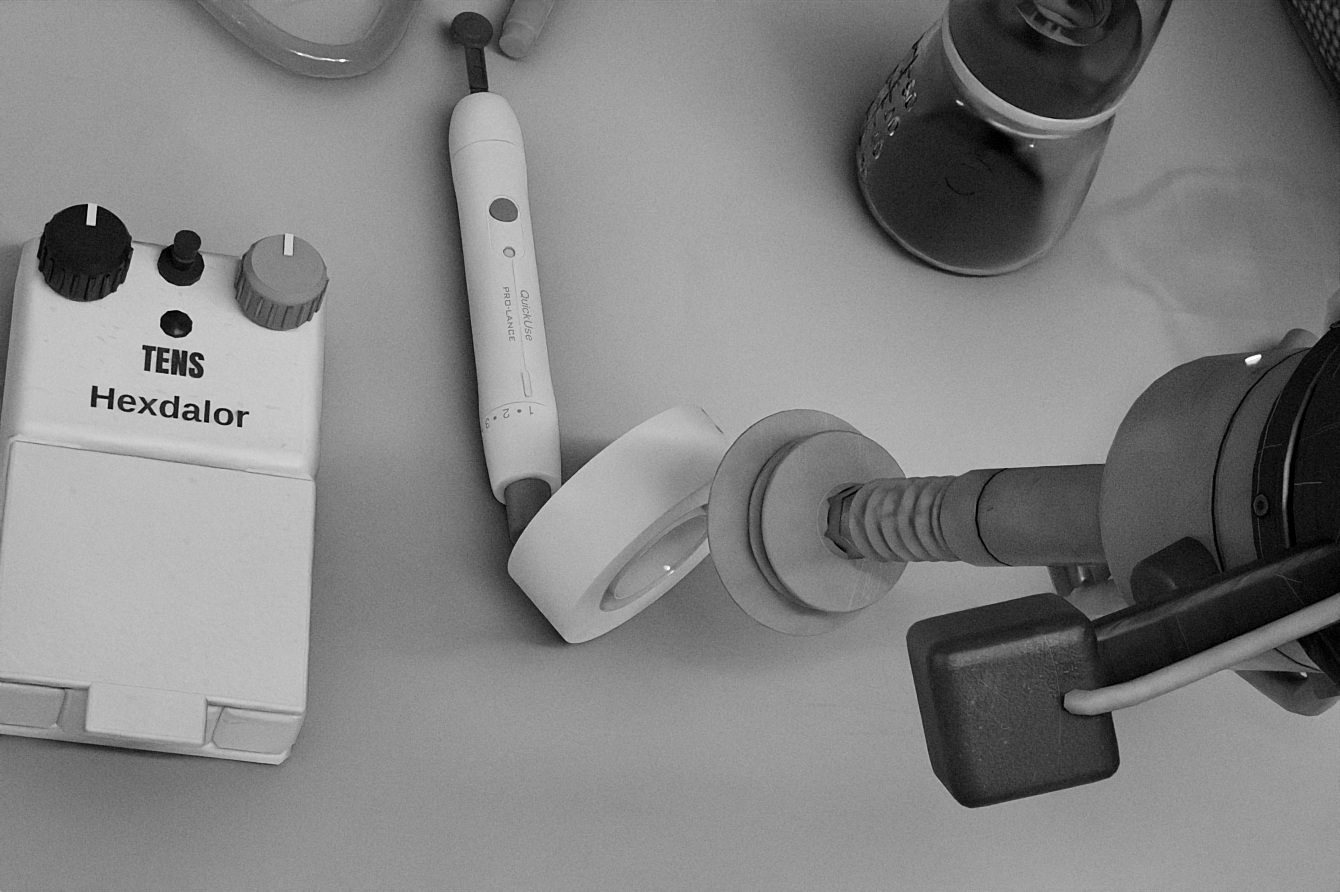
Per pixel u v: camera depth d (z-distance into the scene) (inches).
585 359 31.94
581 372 31.84
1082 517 23.69
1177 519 21.75
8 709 27.86
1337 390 20.21
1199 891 30.66
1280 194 35.48
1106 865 30.54
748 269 33.04
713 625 30.75
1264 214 35.22
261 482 29.03
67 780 28.23
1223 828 31.09
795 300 32.99
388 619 29.86
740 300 32.81
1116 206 34.73
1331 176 35.81
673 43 34.31
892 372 32.85
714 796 29.81
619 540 28.65
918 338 33.16
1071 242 34.35
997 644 18.95
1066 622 18.99
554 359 31.84
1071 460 32.87
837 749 30.41
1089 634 19.00
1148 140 35.38
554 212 32.76
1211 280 34.59
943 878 30.01
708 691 30.37
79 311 29.45
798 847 29.77
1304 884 31.01
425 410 31.14
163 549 28.42
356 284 31.68
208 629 28.14
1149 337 33.96
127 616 28.00
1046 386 33.27
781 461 26.69
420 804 28.99
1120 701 18.72
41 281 29.55
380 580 30.05
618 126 33.55
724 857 29.52
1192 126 35.65
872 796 30.25
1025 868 30.29
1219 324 34.26
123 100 32.07
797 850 29.75
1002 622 19.16
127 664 27.77
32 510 28.28
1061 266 34.14
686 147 33.64
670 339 32.33
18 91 31.80
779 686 30.60
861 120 34.45
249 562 28.58
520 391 30.68
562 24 34.05
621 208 33.01
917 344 33.11
